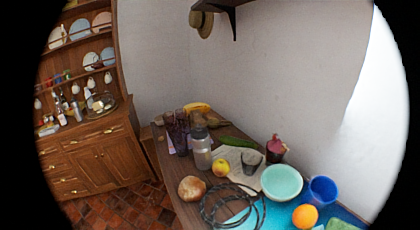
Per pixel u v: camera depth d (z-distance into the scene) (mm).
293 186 384
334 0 231
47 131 471
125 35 990
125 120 877
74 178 681
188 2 1128
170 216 912
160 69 1348
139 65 1201
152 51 1221
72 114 708
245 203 382
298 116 518
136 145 996
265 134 731
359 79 262
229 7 624
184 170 522
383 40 152
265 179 431
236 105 910
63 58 649
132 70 1178
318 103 422
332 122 383
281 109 593
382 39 154
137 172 1082
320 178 333
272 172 451
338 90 340
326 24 297
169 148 642
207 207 373
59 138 545
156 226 798
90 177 792
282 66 523
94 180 821
